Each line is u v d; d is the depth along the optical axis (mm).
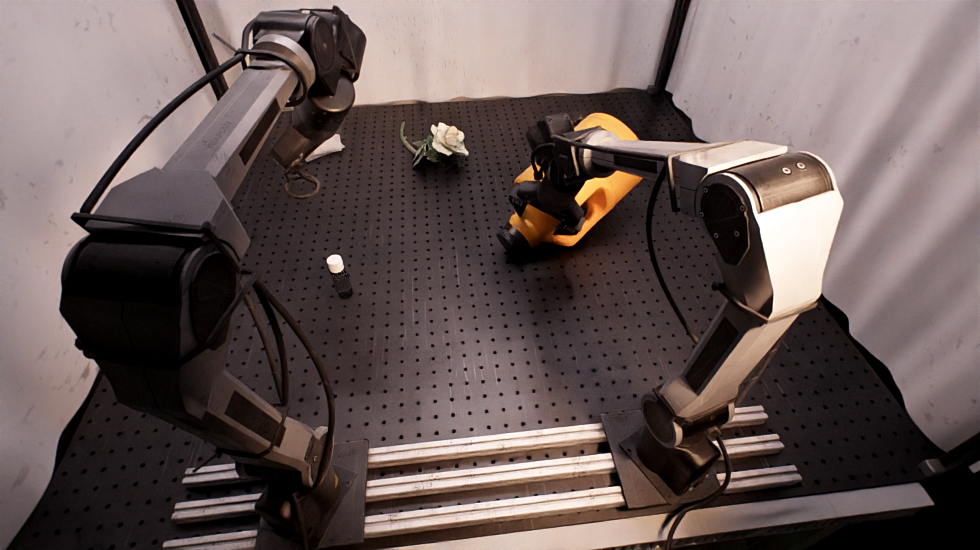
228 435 391
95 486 655
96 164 804
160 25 1054
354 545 606
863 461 678
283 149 599
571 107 1365
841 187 815
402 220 1032
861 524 1402
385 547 604
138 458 681
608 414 698
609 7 1261
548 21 1277
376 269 933
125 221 309
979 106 612
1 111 641
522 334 827
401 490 632
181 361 308
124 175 875
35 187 692
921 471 668
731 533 631
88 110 804
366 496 627
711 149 422
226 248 332
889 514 655
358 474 640
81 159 773
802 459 680
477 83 1370
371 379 768
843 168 809
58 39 763
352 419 721
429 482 642
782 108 957
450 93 1385
